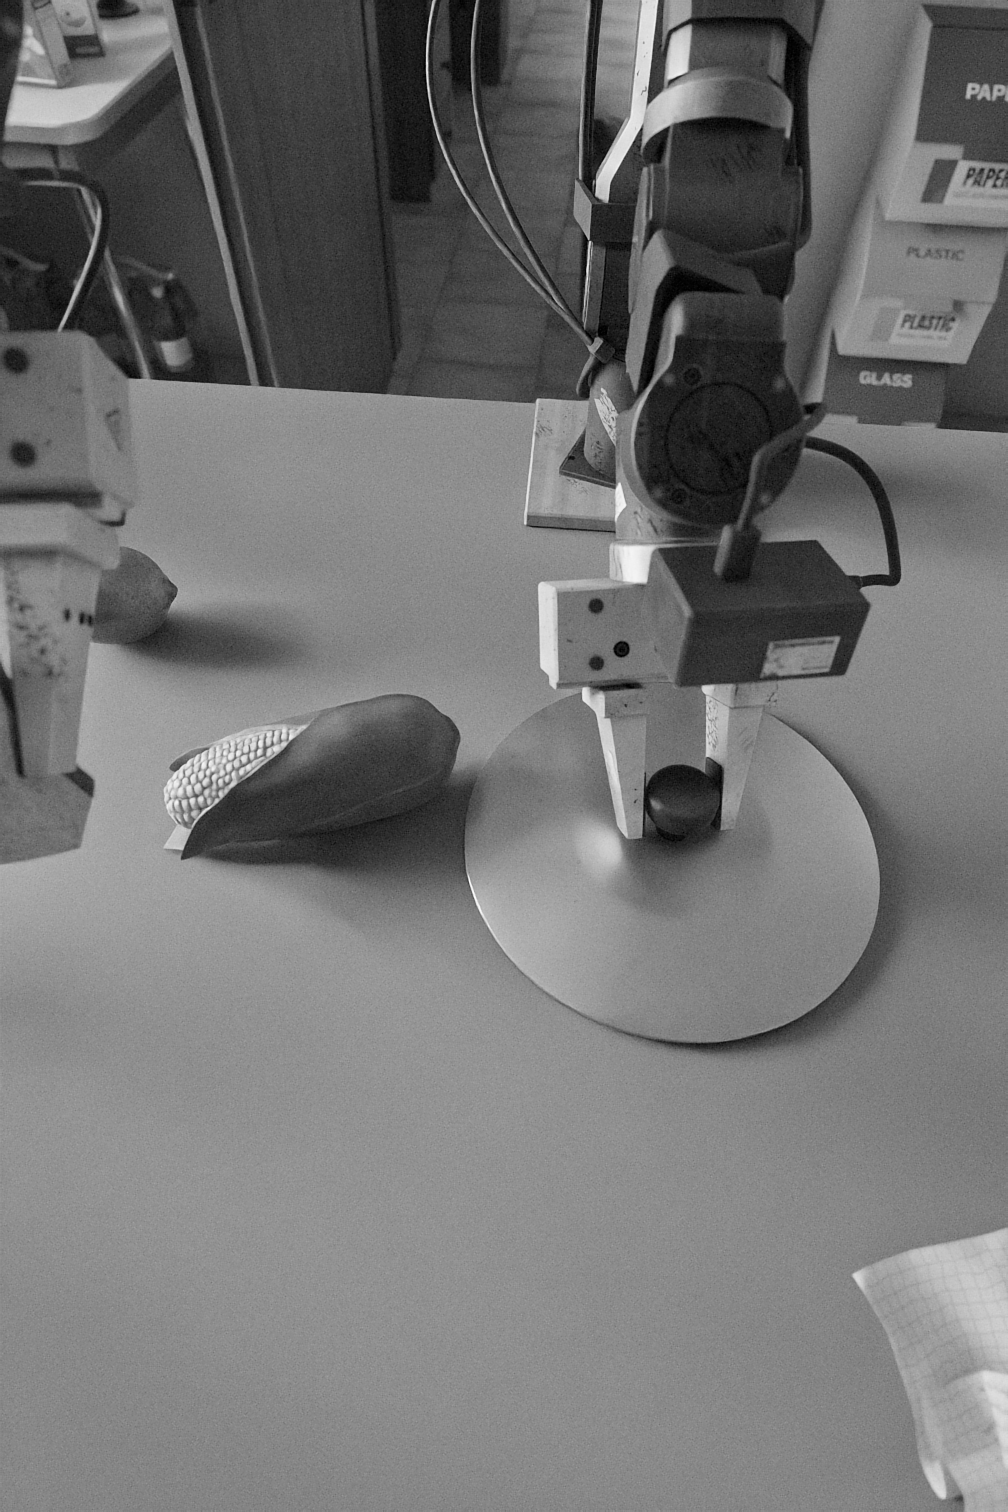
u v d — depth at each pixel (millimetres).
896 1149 354
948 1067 374
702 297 284
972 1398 297
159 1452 292
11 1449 292
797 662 306
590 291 494
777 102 314
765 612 290
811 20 324
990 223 1666
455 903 416
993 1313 311
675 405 289
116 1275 323
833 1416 301
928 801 457
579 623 366
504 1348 311
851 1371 309
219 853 430
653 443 292
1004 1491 277
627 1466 292
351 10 1650
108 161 1506
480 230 2839
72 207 2095
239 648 513
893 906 420
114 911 410
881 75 1718
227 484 606
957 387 2198
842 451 377
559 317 2511
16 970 392
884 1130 358
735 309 282
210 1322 314
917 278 1770
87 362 233
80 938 402
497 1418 299
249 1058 371
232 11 1159
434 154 2838
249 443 635
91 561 255
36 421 232
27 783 250
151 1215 335
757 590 298
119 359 2059
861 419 1991
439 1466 292
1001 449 648
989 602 549
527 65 3832
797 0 314
